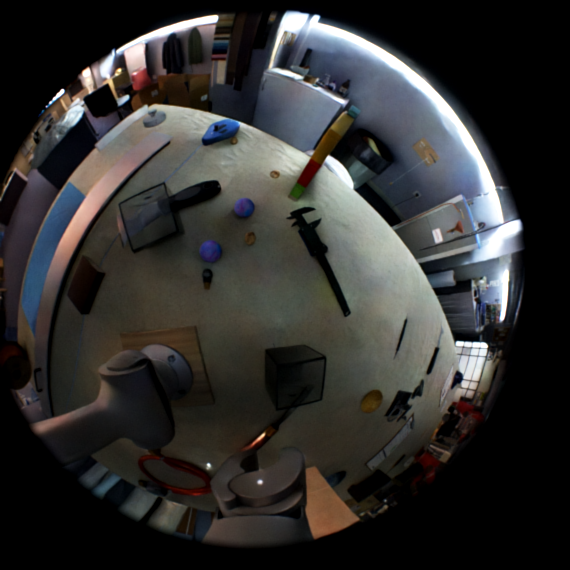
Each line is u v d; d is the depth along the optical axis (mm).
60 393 151
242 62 484
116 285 243
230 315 275
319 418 277
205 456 222
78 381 186
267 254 297
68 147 525
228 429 244
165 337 236
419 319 367
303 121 954
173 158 289
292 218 303
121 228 243
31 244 669
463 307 967
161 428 115
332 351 299
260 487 50
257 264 292
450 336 437
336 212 338
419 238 1062
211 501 174
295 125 1031
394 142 823
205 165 298
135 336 226
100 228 245
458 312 1081
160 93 938
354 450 278
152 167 278
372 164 928
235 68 572
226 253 285
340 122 139
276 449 251
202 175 295
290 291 297
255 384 267
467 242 527
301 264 307
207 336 264
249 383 265
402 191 1223
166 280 262
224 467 80
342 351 303
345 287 319
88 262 211
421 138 552
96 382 202
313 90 616
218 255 257
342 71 434
